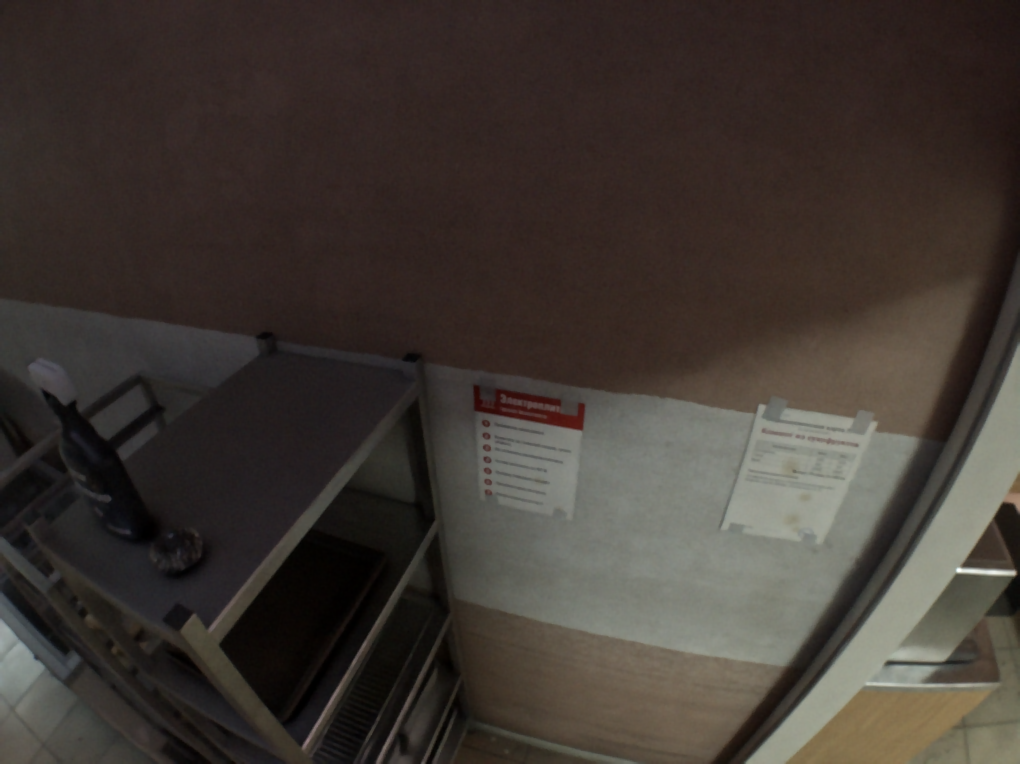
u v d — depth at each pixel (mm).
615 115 653
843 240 630
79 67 870
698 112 616
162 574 563
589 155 692
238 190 906
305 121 794
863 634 871
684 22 562
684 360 802
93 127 943
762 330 735
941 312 620
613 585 1125
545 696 1512
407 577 1029
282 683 785
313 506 687
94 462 539
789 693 1119
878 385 709
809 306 692
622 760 1636
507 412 965
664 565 1043
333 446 791
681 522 970
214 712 728
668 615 1124
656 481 938
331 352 1035
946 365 651
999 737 1332
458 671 1523
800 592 967
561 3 596
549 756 1723
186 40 772
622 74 622
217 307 1084
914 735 1145
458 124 725
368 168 805
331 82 746
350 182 828
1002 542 929
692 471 902
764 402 791
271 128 818
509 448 1008
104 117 919
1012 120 452
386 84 723
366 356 1009
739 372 780
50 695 1684
